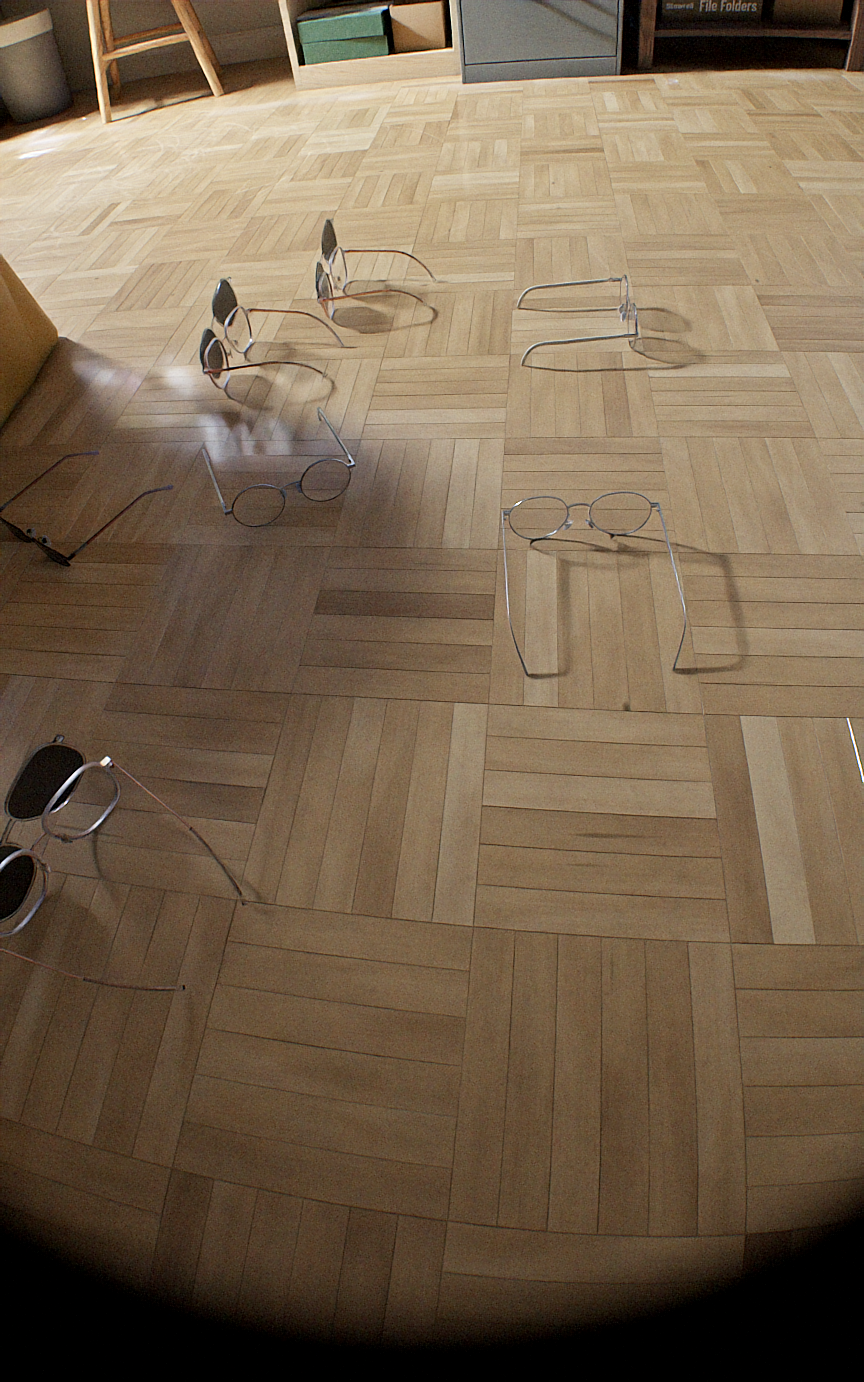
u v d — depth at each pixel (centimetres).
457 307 88.7
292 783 48.3
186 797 48.4
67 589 63.2
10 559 66.9
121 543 66.5
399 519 64.4
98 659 57.4
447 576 59.2
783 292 83.5
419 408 75.4
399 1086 35.6
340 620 57.3
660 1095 33.8
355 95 164.4
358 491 67.6
